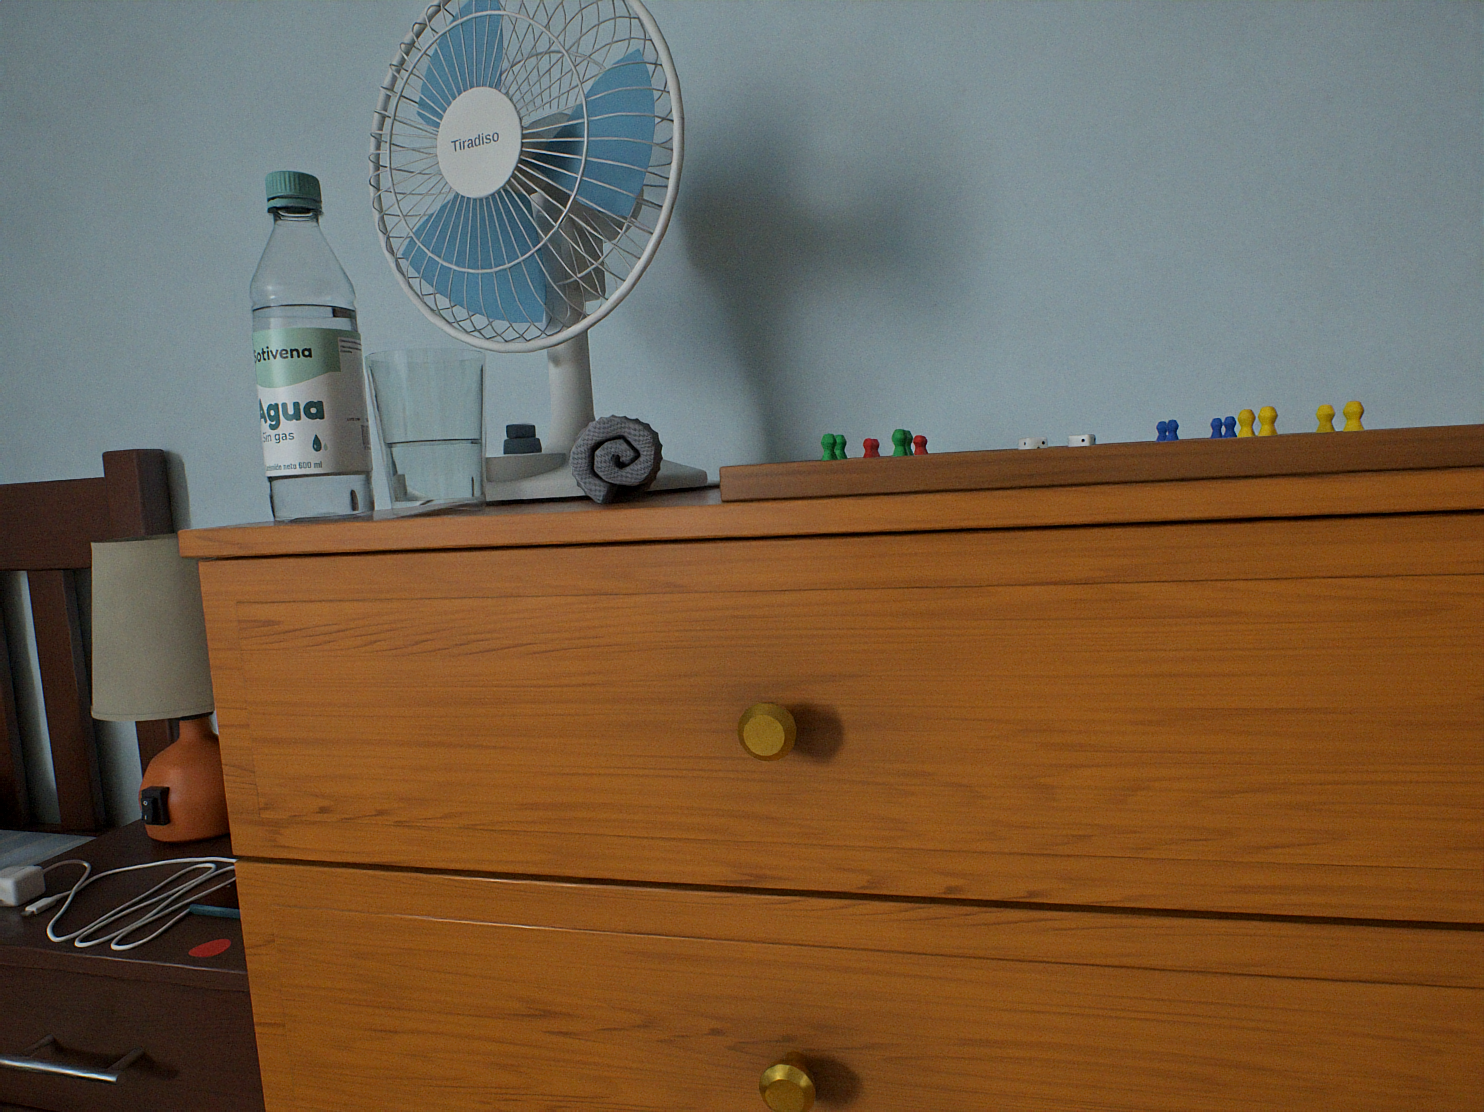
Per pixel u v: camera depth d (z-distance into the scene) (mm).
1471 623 427
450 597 556
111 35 1090
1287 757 452
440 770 569
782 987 530
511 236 693
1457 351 796
